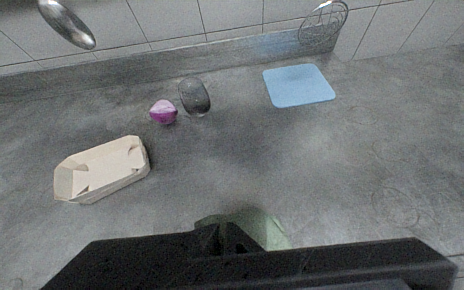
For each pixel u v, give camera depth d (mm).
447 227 295
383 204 325
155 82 631
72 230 354
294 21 555
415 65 575
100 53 564
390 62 597
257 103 516
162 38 549
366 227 307
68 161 392
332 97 493
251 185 372
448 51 601
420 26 621
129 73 608
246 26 551
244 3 499
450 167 372
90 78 605
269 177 378
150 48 571
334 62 596
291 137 433
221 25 539
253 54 605
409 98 495
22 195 413
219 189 374
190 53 575
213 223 88
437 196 324
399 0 542
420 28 627
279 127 455
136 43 552
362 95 493
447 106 466
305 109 483
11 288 306
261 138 441
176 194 377
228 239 76
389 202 326
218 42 557
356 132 423
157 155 442
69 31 292
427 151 398
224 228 85
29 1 439
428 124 439
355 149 397
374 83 545
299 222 322
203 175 397
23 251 340
